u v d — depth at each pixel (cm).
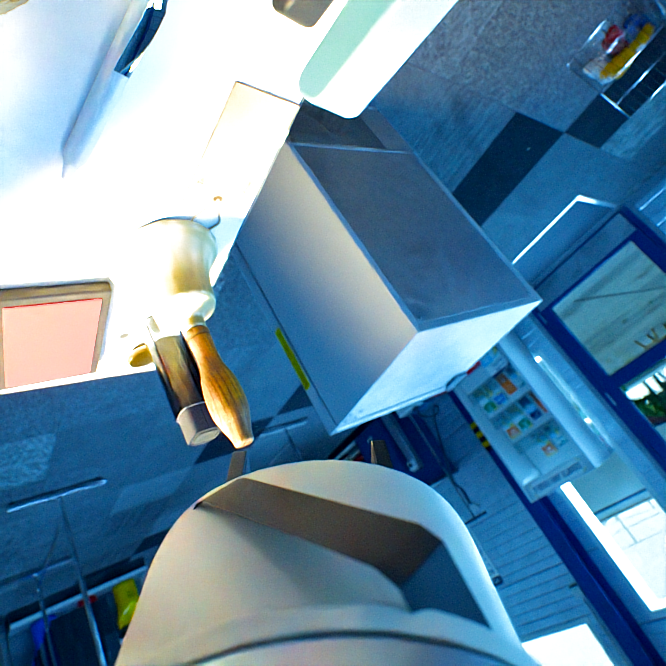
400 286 101.7
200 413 37.7
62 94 23.9
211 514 9.8
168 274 33.1
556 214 314.0
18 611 419.8
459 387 446.5
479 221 265.8
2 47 21.2
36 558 342.4
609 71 196.5
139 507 366.0
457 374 143.3
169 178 31.1
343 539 7.0
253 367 270.5
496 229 285.7
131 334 42.2
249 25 25.9
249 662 5.2
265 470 10.8
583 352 395.5
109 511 340.2
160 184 31.1
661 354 355.1
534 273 390.7
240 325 227.3
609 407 384.0
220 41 25.8
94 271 34.3
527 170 246.5
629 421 374.9
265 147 32.7
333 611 5.7
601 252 378.3
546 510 427.7
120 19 22.6
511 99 192.6
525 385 409.1
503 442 426.5
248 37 26.4
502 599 472.9
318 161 120.2
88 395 210.5
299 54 28.7
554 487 382.6
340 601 7.2
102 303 35.7
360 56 20.0
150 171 30.0
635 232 360.0
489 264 123.4
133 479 314.7
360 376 111.1
